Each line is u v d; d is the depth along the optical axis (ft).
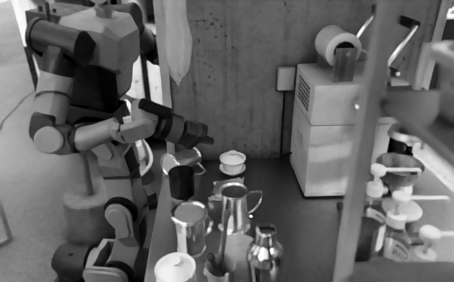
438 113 1.371
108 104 4.411
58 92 3.589
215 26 4.268
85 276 5.652
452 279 1.896
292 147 4.748
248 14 4.235
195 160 4.714
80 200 7.451
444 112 1.310
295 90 4.493
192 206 3.495
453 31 4.479
